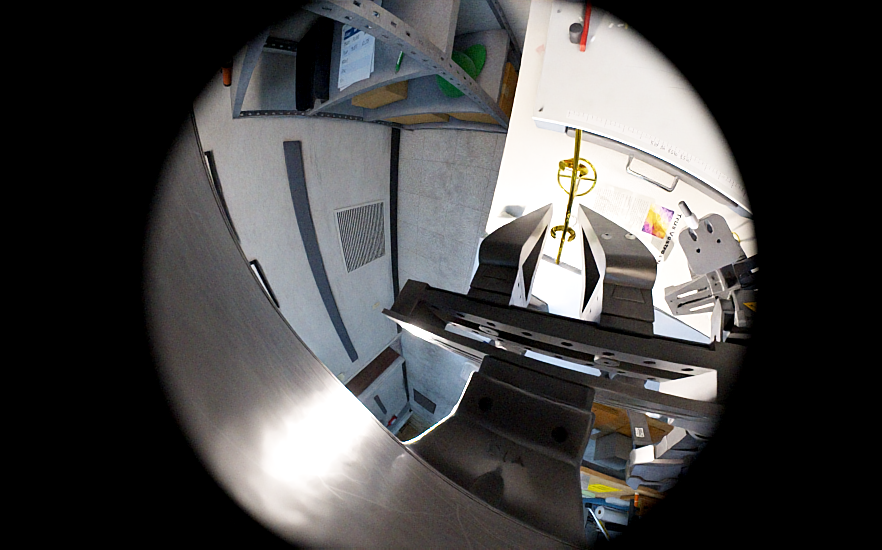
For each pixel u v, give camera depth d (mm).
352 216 1320
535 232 82
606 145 180
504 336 84
